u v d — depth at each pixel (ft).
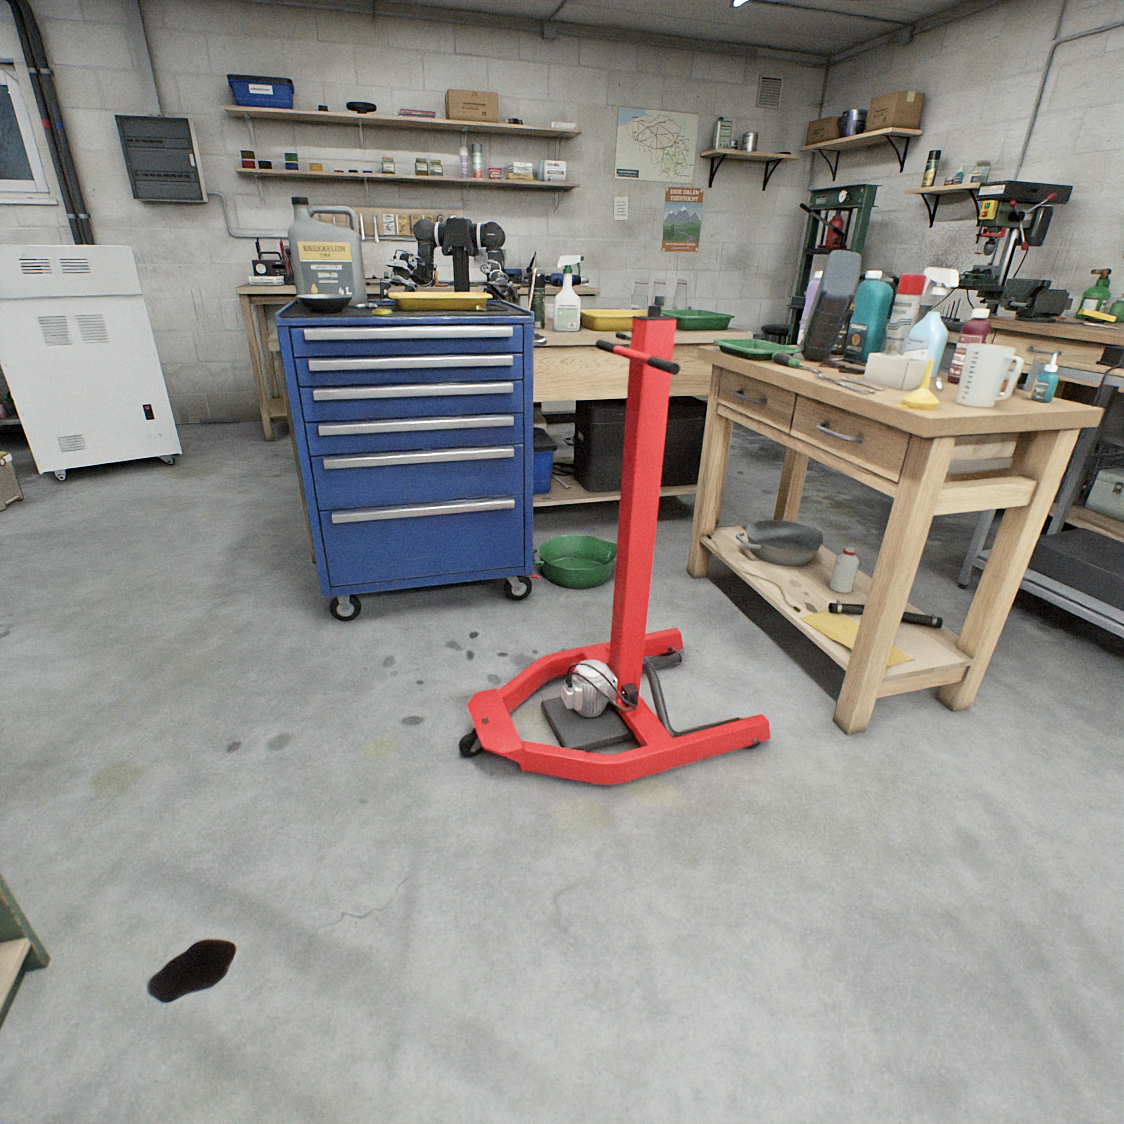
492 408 5.961
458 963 3.521
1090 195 9.396
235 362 13.686
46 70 10.707
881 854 4.222
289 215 12.776
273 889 3.901
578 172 13.895
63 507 9.416
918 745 5.182
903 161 12.610
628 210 14.528
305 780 4.710
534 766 4.720
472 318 5.558
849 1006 3.350
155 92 11.265
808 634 5.668
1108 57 8.936
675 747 4.731
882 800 4.647
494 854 4.171
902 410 4.156
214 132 11.858
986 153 10.913
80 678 5.737
